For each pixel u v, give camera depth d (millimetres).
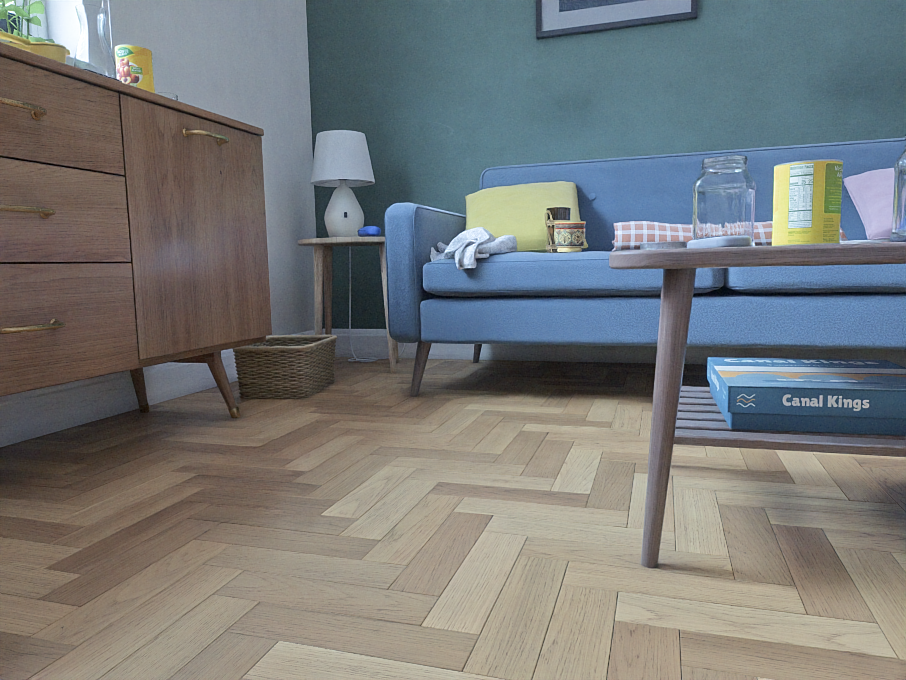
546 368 2601
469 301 1962
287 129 2826
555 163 2534
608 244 2435
